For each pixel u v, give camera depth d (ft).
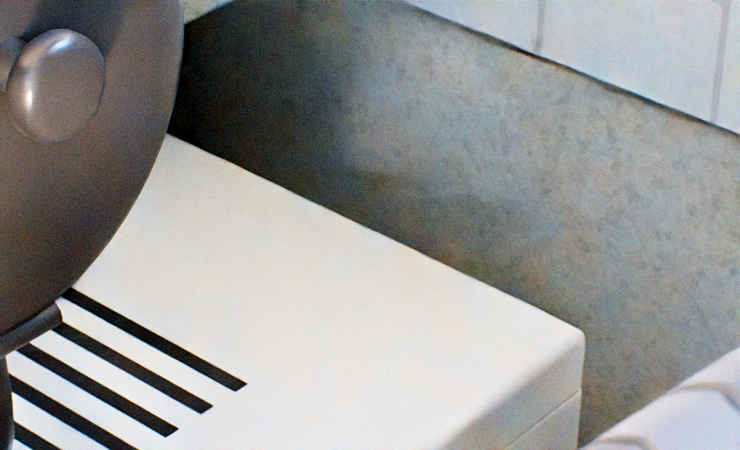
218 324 2.434
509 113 2.877
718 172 2.684
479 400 2.326
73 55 1.472
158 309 2.457
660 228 2.783
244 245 2.571
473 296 2.490
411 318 2.451
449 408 2.311
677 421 0.634
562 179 2.862
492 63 2.861
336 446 2.253
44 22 1.529
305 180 3.204
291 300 2.476
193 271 2.523
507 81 2.857
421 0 2.850
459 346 2.407
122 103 1.629
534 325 2.443
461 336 2.423
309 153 3.174
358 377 2.355
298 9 3.066
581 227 2.874
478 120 2.920
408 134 3.021
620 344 2.913
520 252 2.968
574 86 2.783
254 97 3.205
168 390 2.327
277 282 2.507
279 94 3.165
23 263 1.610
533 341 2.417
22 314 1.646
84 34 1.565
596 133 2.790
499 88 2.871
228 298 2.478
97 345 2.394
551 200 2.891
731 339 2.780
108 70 1.600
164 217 2.620
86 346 2.392
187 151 2.753
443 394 2.332
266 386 2.338
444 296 2.489
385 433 2.273
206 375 2.351
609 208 2.828
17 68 1.461
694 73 2.600
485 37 2.851
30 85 1.457
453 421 2.295
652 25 2.613
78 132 1.507
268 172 3.253
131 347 2.394
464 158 2.967
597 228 2.856
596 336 2.937
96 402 2.309
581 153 2.821
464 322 2.446
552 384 2.417
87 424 2.275
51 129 1.481
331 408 2.307
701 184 2.709
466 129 2.942
